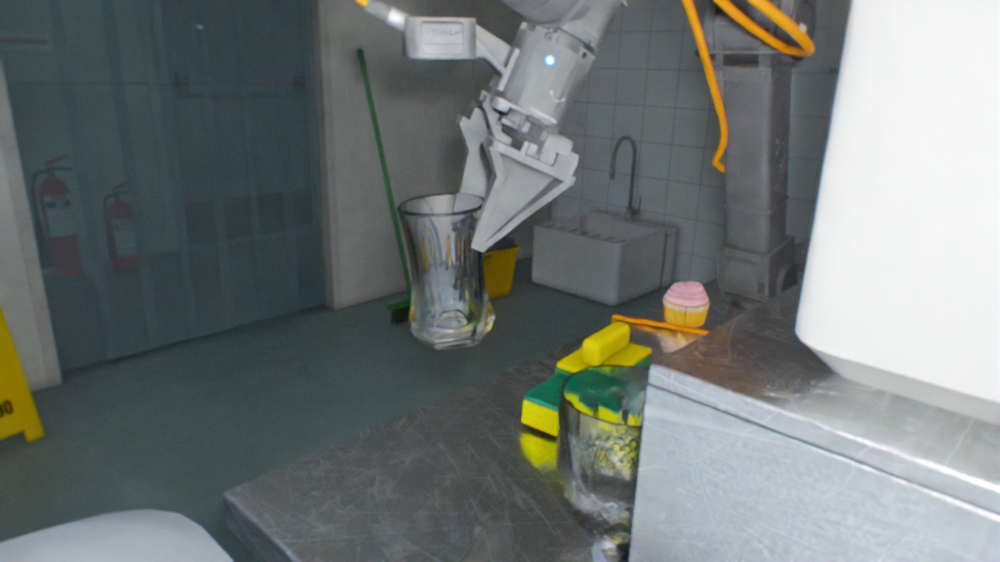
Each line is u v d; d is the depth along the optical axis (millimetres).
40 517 1783
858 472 232
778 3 602
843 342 258
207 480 1960
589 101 4061
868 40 234
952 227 225
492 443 611
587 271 3577
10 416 2088
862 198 243
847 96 245
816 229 267
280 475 555
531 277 3963
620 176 4016
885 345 247
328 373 2660
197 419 2292
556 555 472
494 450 600
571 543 484
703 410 269
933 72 220
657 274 3766
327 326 3137
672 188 3793
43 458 2045
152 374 2610
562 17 434
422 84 3430
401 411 2383
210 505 1850
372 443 605
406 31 432
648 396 287
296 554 466
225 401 2419
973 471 211
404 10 3249
